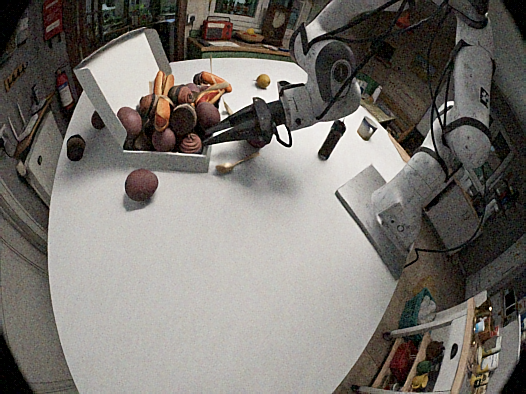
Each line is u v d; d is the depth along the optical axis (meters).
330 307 0.293
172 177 0.355
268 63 1.011
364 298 0.318
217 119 0.373
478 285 1.250
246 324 0.245
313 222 0.395
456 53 0.145
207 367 0.189
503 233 0.947
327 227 0.398
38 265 0.306
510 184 0.747
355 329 0.274
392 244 0.410
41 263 0.338
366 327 0.280
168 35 2.120
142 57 0.342
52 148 0.519
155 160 0.335
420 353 0.580
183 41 1.072
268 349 0.229
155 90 0.401
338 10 0.235
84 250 0.204
